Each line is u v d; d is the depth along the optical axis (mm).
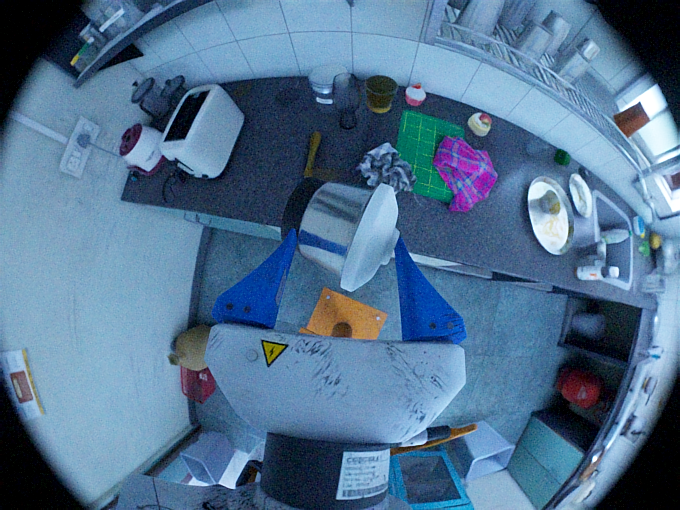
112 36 178
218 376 85
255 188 600
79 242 475
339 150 591
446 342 113
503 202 543
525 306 1254
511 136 557
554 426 820
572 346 998
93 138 410
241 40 451
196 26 350
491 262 533
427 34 201
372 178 537
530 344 1219
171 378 1119
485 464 855
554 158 522
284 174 597
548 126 475
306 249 175
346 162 586
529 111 468
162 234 1003
